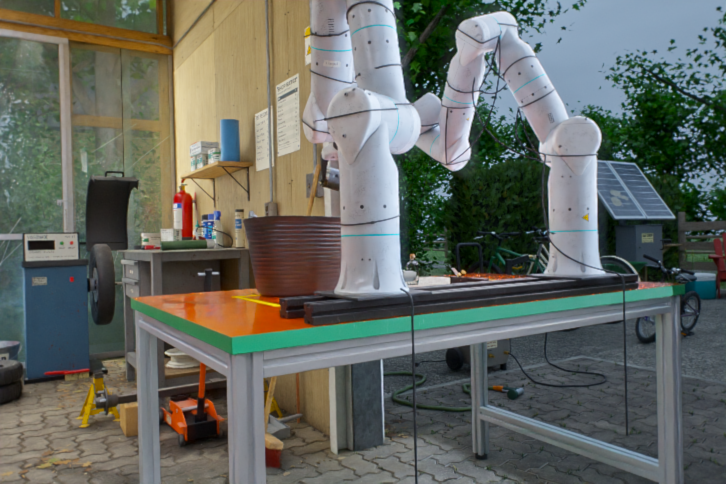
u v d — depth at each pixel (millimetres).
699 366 3953
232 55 3721
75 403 3403
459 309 1245
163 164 5039
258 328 1044
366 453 2499
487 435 2408
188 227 4422
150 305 1486
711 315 6312
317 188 2718
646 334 5251
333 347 1077
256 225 1603
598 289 1511
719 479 2151
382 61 1226
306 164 2862
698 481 2141
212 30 4067
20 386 3547
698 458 2362
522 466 2316
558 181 1539
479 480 2194
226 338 981
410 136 1253
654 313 1646
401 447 2559
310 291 1600
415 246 7686
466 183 7305
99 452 2589
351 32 1264
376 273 1156
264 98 3297
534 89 1596
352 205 1166
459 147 1811
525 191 7762
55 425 2994
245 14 3518
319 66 1387
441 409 3082
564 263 1527
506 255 7476
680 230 9376
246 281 3446
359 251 1160
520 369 3984
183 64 4728
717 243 8404
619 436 2631
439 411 3074
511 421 2237
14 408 3329
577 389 3440
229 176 3836
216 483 2225
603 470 2258
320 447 2584
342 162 1186
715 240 8432
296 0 2914
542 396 3329
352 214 1167
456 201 7560
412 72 9592
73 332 4072
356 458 2443
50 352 3995
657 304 1674
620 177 7847
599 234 8568
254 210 3469
